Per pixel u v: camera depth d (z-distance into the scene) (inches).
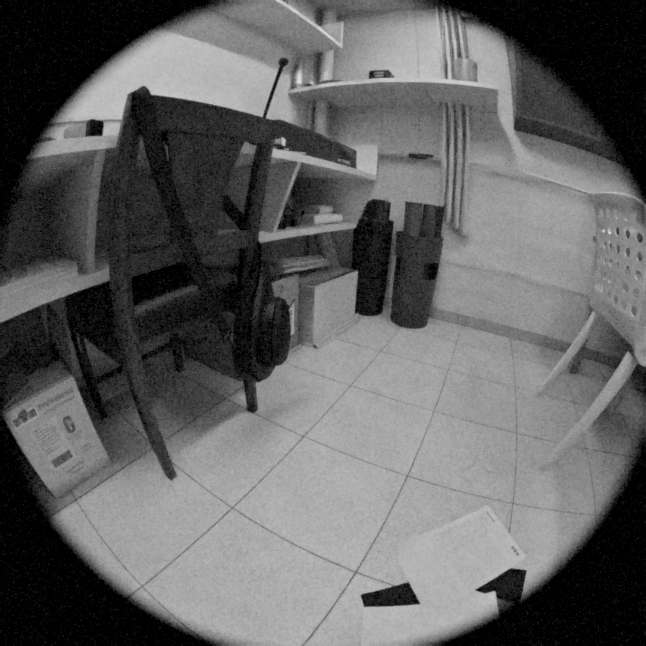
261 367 29.89
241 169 36.89
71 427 21.19
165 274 28.51
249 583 17.14
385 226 64.34
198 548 19.48
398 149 63.71
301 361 51.89
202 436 33.34
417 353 56.39
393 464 31.34
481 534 21.24
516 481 26.90
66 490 19.66
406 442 34.69
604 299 25.63
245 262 30.40
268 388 44.05
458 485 27.76
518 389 44.80
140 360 21.17
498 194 56.22
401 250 61.94
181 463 28.77
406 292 64.11
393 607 15.30
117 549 16.44
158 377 43.57
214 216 24.14
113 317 20.67
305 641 12.37
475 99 44.16
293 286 51.36
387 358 54.23
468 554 19.35
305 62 55.64
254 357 28.54
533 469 28.08
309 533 22.80
